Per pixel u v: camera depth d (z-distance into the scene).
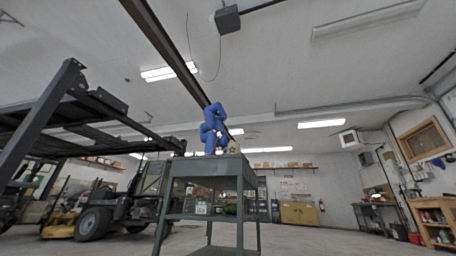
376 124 4.864
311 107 3.958
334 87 3.503
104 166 8.427
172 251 1.920
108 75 3.472
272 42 2.618
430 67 3.004
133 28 2.535
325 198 6.542
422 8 2.107
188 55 2.900
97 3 2.269
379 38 2.542
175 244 2.262
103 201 2.625
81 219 2.457
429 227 3.382
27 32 2.719
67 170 7.027
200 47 2.747
